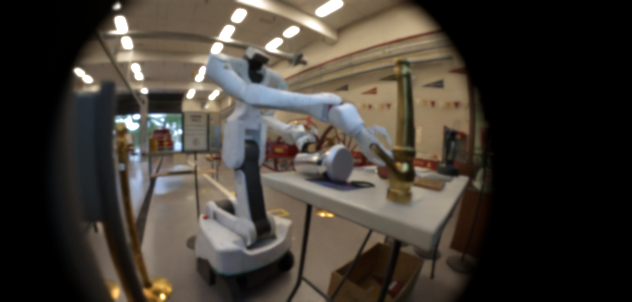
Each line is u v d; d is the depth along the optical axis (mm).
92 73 8838
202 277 1041
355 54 6380
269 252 973
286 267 1254
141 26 5769
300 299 968
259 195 1031
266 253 959
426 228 242
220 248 853
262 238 1022
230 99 19405
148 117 35014
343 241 1644
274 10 5307
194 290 994
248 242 951
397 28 4535
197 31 7206
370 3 4602
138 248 843
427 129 4514
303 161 690
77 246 73
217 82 753
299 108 690
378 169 662
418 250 1303
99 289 82
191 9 5441
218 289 972
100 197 158
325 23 6494
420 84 4431
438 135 4219
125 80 6870
